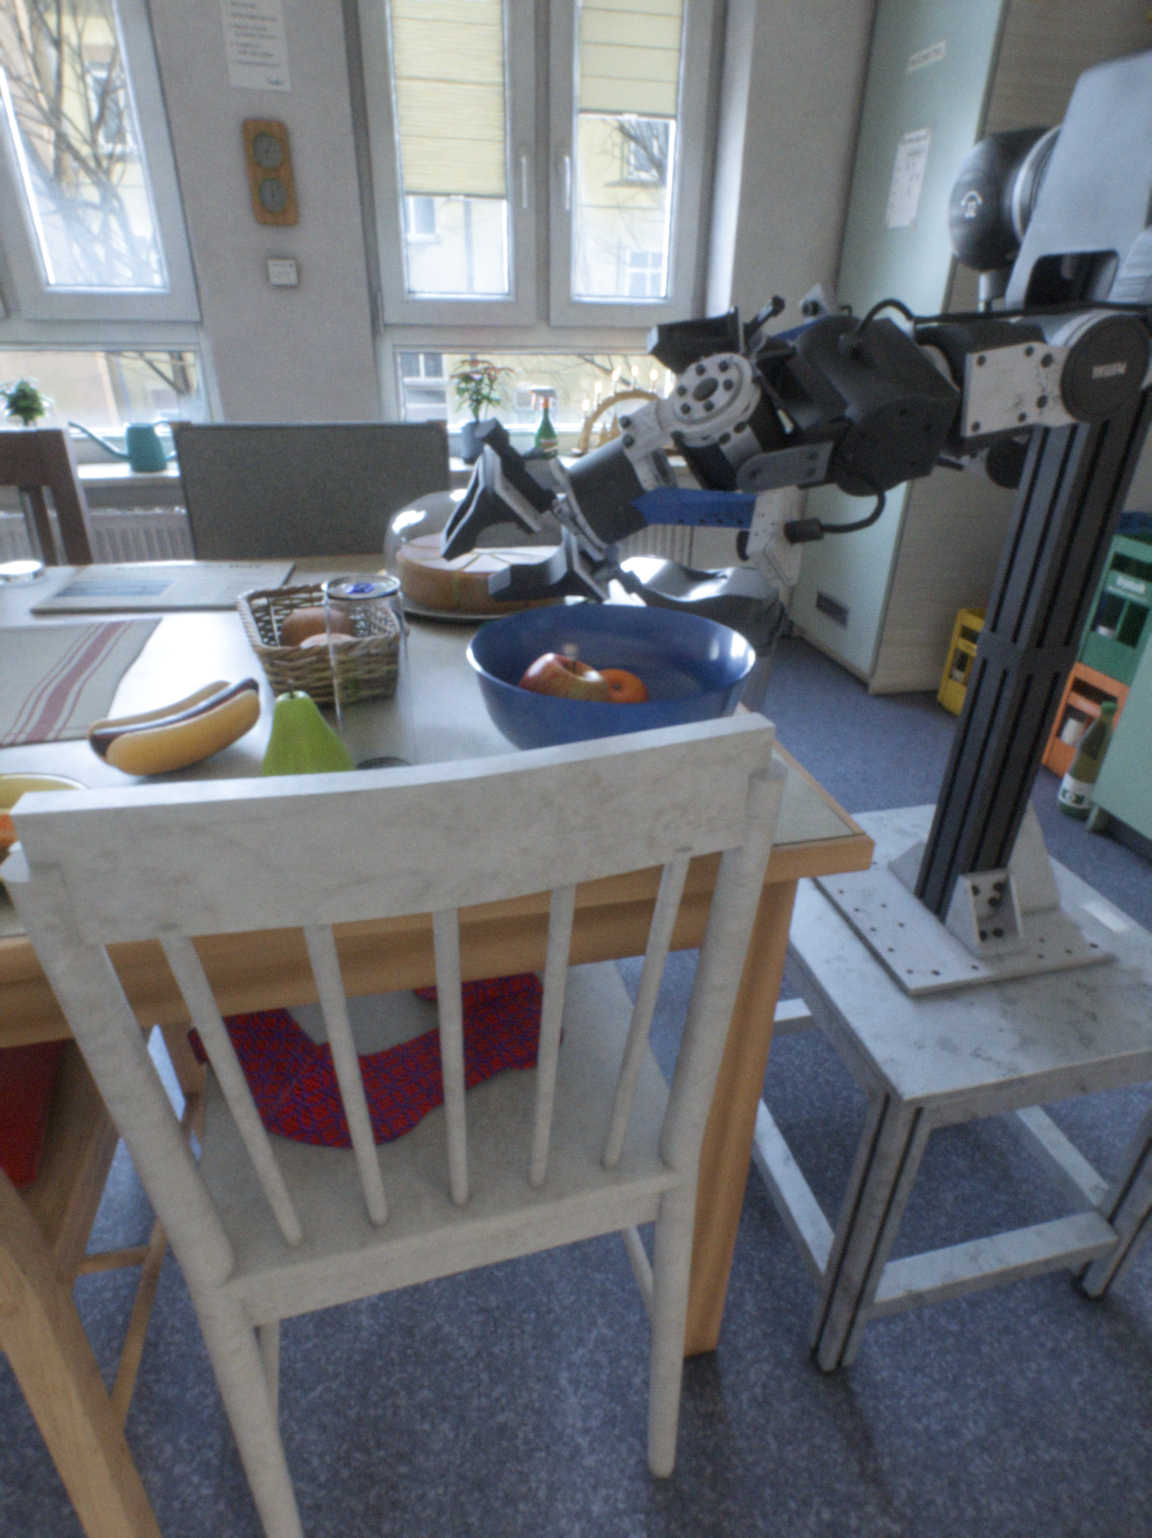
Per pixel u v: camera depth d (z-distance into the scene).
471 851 0.422
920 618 2.622
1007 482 0.829
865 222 2.469
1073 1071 0.780
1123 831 1.967
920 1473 0.890
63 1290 0.638
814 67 2.376
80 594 1.075
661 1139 0.695
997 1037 0.802
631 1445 0.908
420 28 2.322
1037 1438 0.920
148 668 0.880
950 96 2.079
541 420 2.777
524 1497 0.867
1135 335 0.480
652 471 0.496
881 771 2.266
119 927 0.404
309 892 0.412
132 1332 0.805
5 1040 0.577
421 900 0.428
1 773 0.679
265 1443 0.690
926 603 2.601
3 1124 0.680
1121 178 0.600
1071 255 0.673
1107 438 0.692
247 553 1.358
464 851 0.421
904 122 2.257
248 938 0.531
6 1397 0.939
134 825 0.380
